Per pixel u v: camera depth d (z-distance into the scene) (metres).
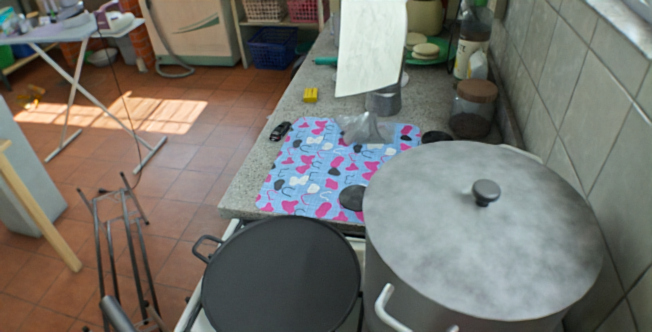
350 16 0.529
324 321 0.512
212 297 0.550
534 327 0.320
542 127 0.648
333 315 0.518
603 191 0.423
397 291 0.364
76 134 2.591
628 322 0.336
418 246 0.359
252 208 0.721
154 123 2.666
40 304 1.519
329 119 0.955
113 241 1.802
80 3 1.798
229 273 0.582
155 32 3.248
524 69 0.773
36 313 1.482
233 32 3.235
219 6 2.971
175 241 1.788
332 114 0.977
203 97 2.933
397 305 0.377
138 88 3.141
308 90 1.056
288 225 0.655
